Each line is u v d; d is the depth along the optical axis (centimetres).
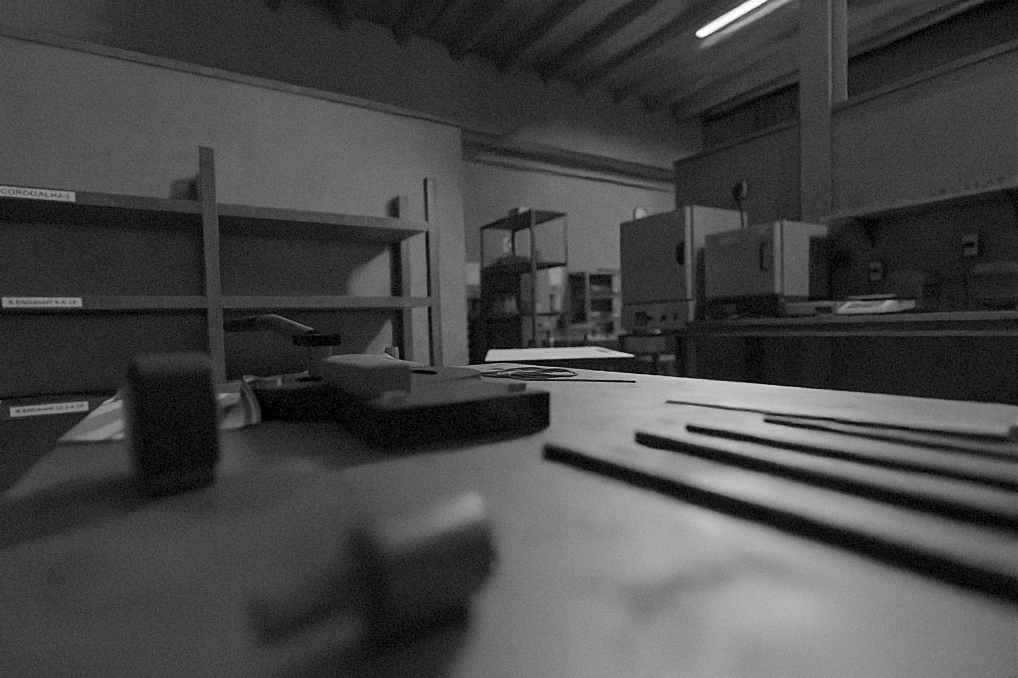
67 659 13.5
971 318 195.8
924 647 13.0
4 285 202.6
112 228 220.2
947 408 45.1
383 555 13.2
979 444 32.5
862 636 13.5
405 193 288.9
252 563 18.8
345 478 29.3
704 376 384.0
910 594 15.4
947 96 256.5
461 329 308.9
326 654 13.4
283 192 255.5
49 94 208.7
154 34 525.5
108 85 218.6
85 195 180.0
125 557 19.7
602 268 851.2
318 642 13.9
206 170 198.9
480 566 14.5
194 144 235.4
